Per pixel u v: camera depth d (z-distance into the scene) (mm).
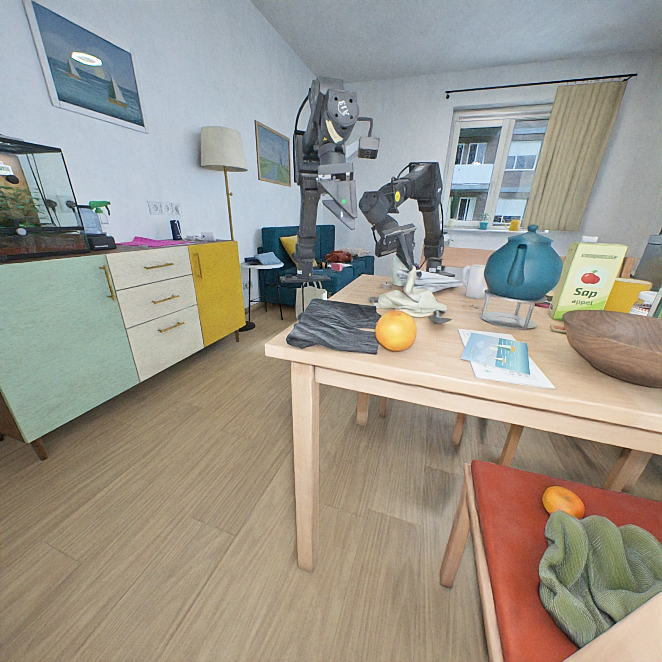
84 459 1204
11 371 1016
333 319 620
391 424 1463
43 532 929
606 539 437
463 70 3417
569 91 3076
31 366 1067
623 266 1177
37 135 1292
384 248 800
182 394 1652
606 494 600
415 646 706
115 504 1024
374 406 1598
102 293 1262
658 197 3265
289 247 2951
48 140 1330
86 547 891
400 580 834
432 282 914
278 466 1199
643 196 3302
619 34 2689
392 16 2542
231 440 1328
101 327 1279
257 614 754
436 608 776
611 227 3488
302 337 530
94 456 1220
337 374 580
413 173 902
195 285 1758
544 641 387
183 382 1769
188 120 2014
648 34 2677
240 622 738
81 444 1280
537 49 2961
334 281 2838
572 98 3081
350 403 1618
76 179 1452
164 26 1759
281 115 3081
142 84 1687
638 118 3100
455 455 1282
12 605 757
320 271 3059
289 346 542
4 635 703
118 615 744
